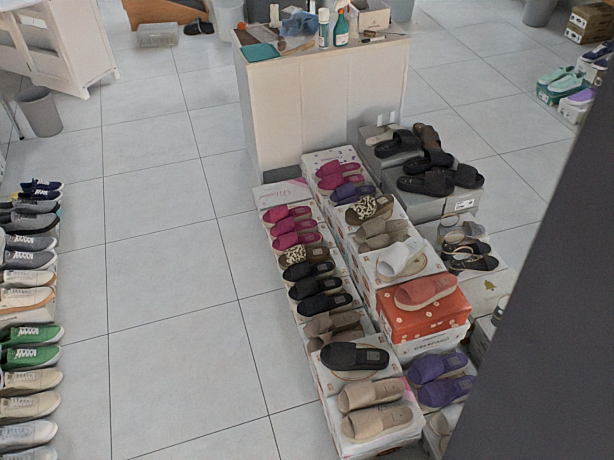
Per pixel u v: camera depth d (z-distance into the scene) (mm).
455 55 4121
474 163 3084
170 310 2338
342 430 1658
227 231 2706
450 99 3629
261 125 2712
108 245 2651
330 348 1879
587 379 833
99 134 3407
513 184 2932
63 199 2927
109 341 2225
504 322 1041
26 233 2533
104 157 3216
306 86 2636
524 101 3585
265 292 2403
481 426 1261
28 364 2102
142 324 2286
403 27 4539
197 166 3126
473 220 2414
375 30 2693
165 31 4290
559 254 827
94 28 3625
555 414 943
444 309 1809
